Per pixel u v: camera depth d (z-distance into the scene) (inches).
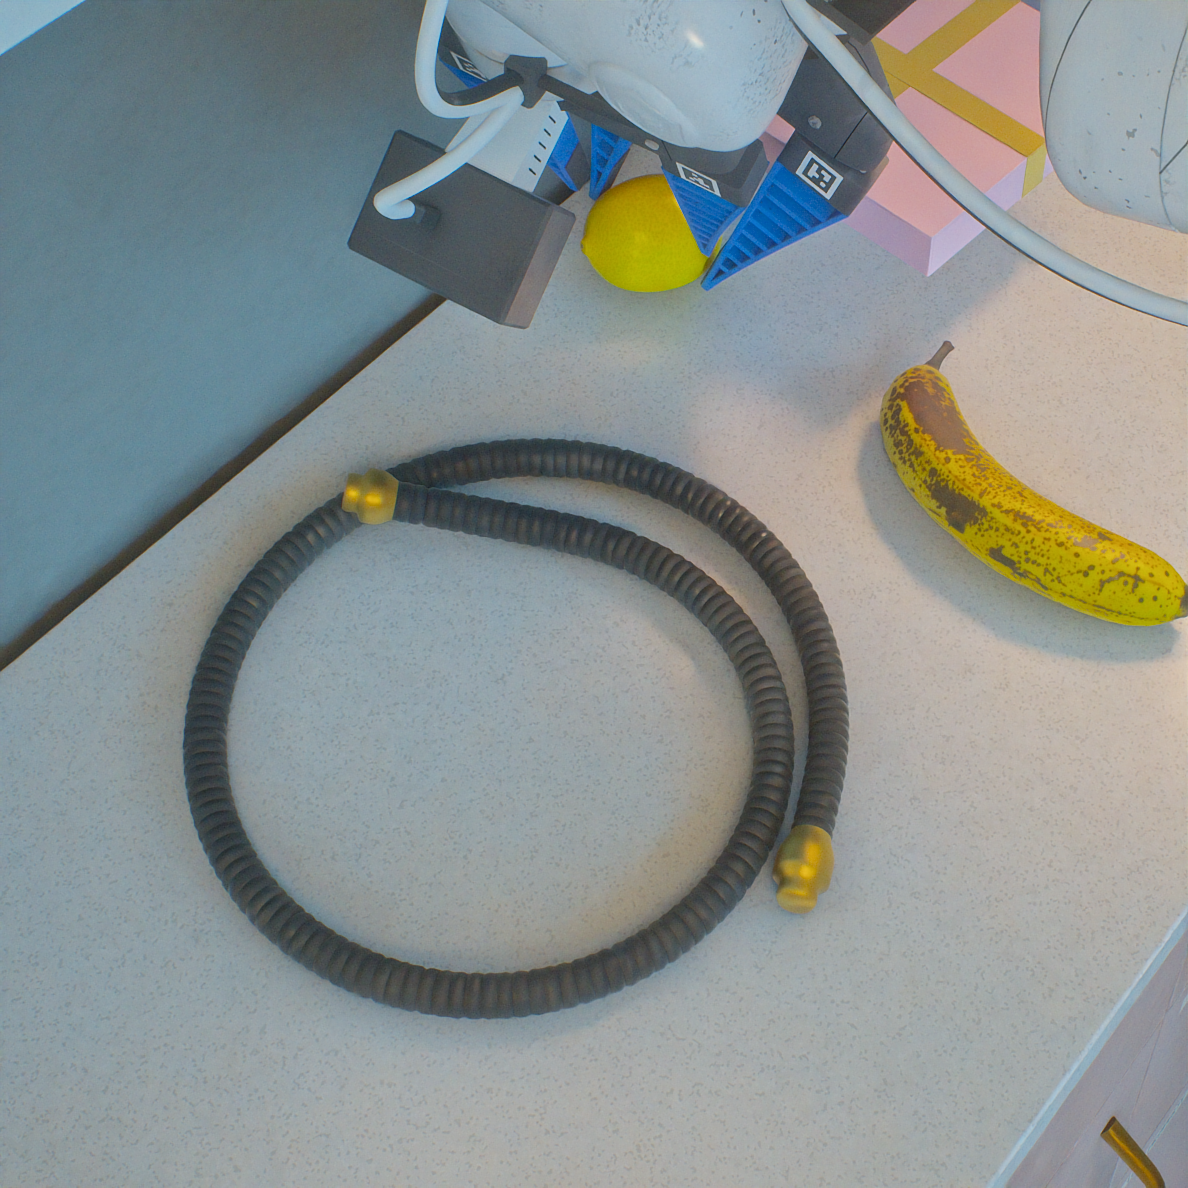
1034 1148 37.00
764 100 27.03
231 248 37.02
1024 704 37.25
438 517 37.91
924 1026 33.59
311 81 36.66
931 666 37.62
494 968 33.78
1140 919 34.90
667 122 27.09
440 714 36.50
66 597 37.87
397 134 31.97
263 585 37.10
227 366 38.46
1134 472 40.47
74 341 34.96
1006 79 41.90
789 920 34.55
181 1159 31.71
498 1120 32.32
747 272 43.02
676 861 35.07
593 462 39.15
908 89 41.58
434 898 34.45
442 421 40.31
